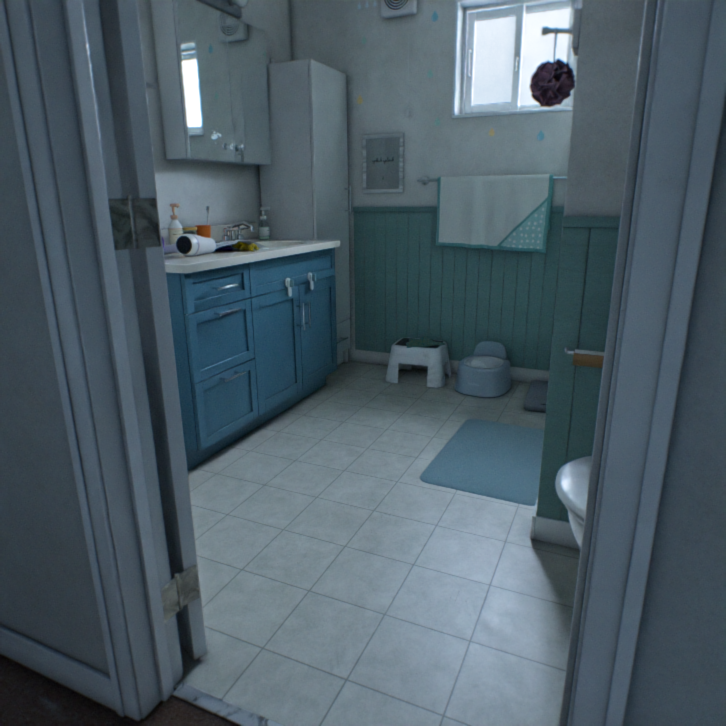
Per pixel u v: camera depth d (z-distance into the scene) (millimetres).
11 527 1203
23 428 1087
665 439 586
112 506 1044
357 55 3232
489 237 3092
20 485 1145
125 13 942
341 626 1440
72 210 900
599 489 644
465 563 1684
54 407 1029
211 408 2253
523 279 3173
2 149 907
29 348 1014
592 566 672
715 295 546
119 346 1004
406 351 3278
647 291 561
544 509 1762
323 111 3072
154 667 1198
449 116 3110
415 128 3205
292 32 3357
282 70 2979
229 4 2787
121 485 1058
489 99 3110
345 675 1291
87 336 953
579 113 1438
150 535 1128
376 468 2281
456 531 1845
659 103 516
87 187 920
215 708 1205
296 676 1289
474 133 3079
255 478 2209
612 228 1472
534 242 3023
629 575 641
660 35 505
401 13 3029
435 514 1946
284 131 3068
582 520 1133
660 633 660
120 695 1175
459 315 3386
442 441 2527
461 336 3416
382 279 3533
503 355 3235
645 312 567
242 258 2275
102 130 934
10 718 1189
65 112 869
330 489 2120
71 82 873
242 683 1272
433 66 3076
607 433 624
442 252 3327
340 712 1198
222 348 2275
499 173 3080
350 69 3271
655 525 615
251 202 3189
